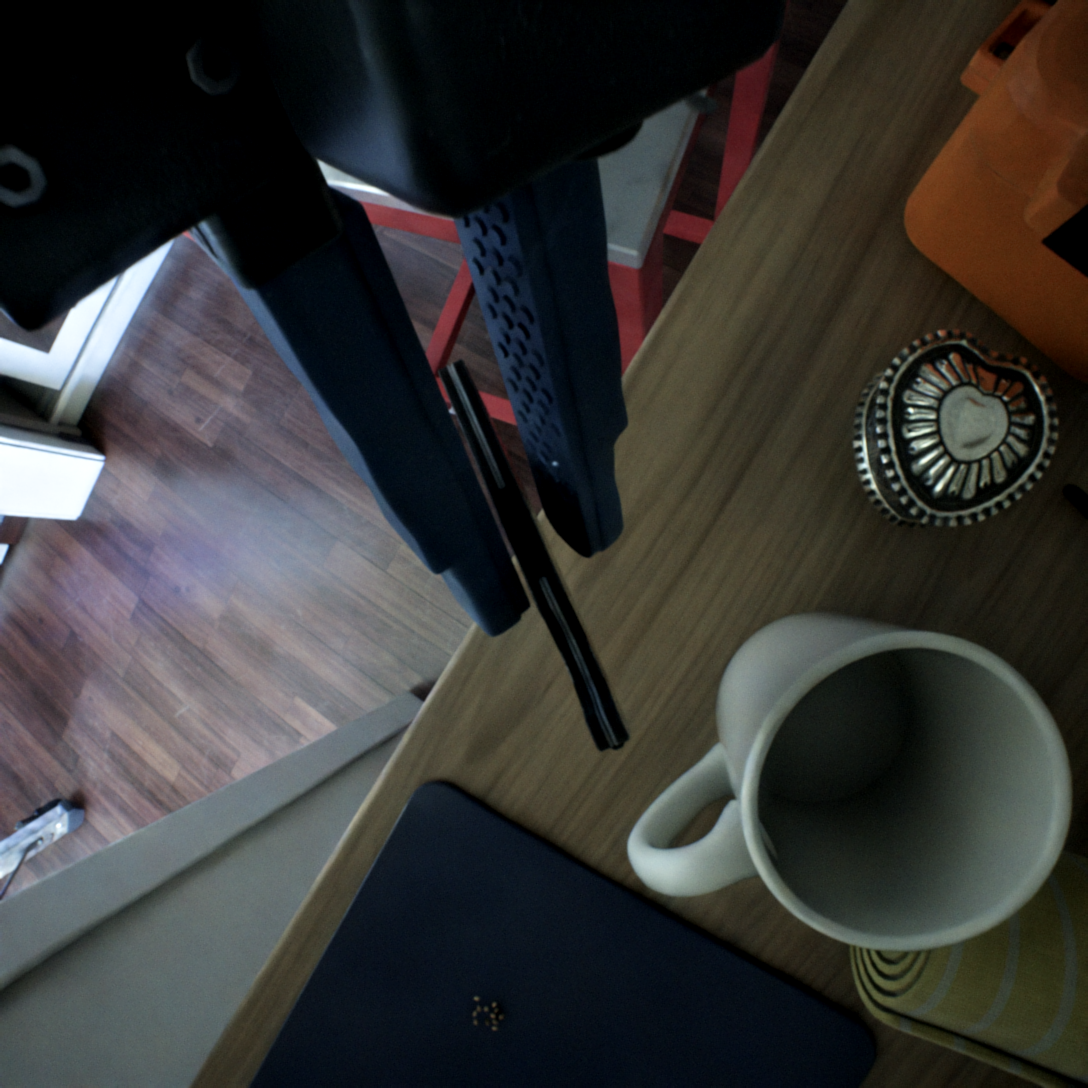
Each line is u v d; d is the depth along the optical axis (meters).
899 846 0.172
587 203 0.079
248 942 0.500
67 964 0.394
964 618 0.218
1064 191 0.140
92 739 1.376
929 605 0.221
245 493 1.305
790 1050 0.217
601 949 0.236
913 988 0.161
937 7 0.227
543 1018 0.239
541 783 0.249
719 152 1.126
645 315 0.332
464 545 0.108
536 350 0.095
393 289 0.070
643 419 0.247
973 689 0.157
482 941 0.246
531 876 0.243
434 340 1.009
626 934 0.234
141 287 1.382
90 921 0.419
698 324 0.244
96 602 1.387
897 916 0.142
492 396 0.984
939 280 0.224
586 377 0.101
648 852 0.168
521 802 0.250
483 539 0.110
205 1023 0.411
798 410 0.235
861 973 0.191
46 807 1.327
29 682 1.429
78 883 0.441
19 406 1.302
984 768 0.159
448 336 1.005
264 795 0.682
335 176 0.290
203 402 1.342
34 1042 0.344
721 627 0.237
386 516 0.113
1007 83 0.149
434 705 0.260
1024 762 0.140
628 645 0.245
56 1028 0.356
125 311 1.379
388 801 0.263
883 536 0.226
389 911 0.255
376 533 1.236
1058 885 0.163
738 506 0.238
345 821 0.746
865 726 0.217
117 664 1.366
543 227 0.077
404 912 0.254
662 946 0.231
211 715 1.303
